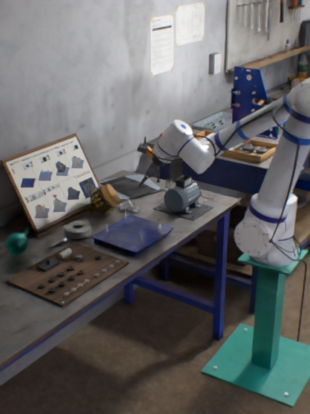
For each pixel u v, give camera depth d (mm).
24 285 2106
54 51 2591
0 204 2539
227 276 3334
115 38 2899
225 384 2786
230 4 3653
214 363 2907
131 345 3064
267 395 2697
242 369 2864
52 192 2580
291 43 4518
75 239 2448
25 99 2518
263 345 2831
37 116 2597
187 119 3608
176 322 3245
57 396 2723
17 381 2819
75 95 2762
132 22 2976
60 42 2607
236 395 2717
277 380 2788
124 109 3085
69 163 2692
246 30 3894
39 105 2592
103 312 3340
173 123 2491
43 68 2561
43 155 2599
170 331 3171
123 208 2726
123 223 2521
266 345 2822
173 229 2523
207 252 3494
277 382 2776
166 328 3196
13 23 2374
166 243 2407
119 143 3116
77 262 2254
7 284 2131
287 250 2598
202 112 3733
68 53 2663
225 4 3663
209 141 2528
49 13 2517
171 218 2623
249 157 2978
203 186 3962
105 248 2374
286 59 4582
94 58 2810
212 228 3618
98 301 2133
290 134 2186
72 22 2639
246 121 2441
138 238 2393
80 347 3053
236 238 2435
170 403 2675
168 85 3361
